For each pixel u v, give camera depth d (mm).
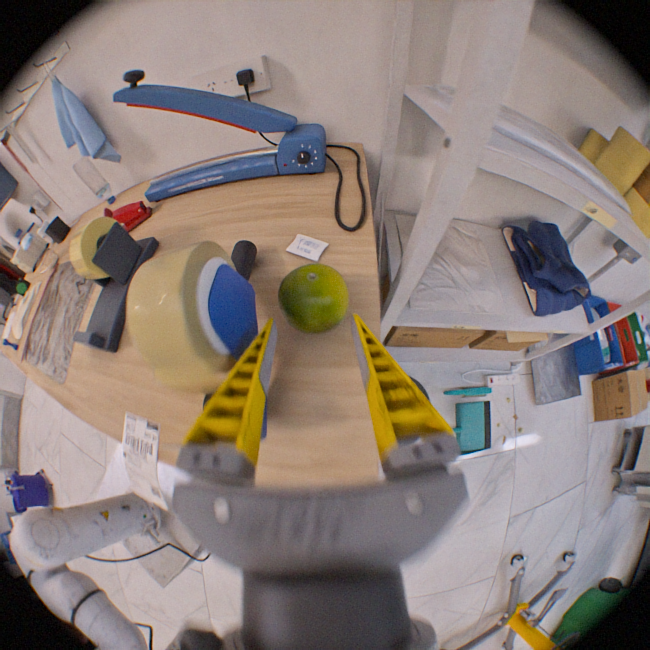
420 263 289
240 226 315
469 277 523
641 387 447
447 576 528
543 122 226
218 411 108
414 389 110
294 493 64
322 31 175
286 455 194
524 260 492
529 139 123
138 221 352
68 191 385
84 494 645
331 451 194
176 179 348
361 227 299
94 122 209
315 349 234
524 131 121
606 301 817
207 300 123
